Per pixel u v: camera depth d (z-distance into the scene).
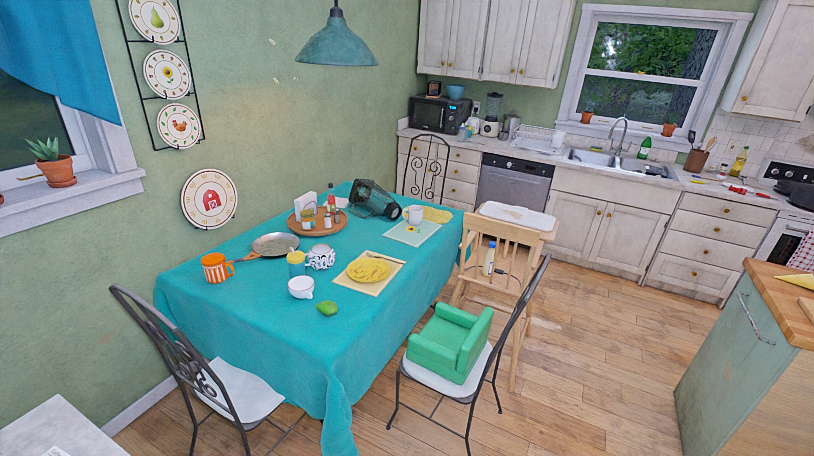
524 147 3.102
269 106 1.993
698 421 1.693
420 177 3.507
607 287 2.958
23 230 1.184
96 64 1.195
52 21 1.073
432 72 3.326
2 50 0.978
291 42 2.009
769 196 2.407
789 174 2.641
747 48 2.457
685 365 2.255
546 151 3.035
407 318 1.760
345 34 1.401
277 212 2.268
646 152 3.038
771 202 2.351
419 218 2.049
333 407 1.208
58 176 1.225
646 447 1.765
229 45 1.683
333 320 1.365
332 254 1.631
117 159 1.372
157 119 1.463
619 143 3.090
